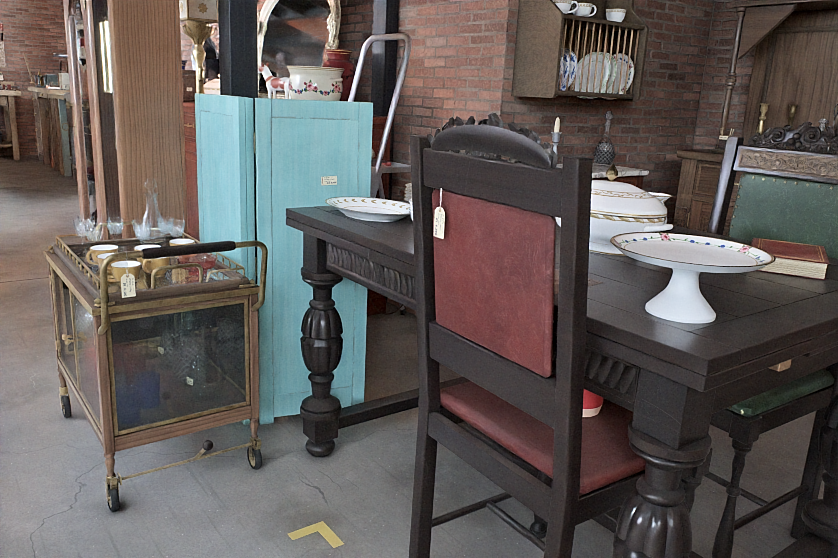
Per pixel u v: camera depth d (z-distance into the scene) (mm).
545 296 1069
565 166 971
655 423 1057
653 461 1051
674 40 3337
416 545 1514
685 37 3382
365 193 2194
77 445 2084
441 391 1461
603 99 3055
